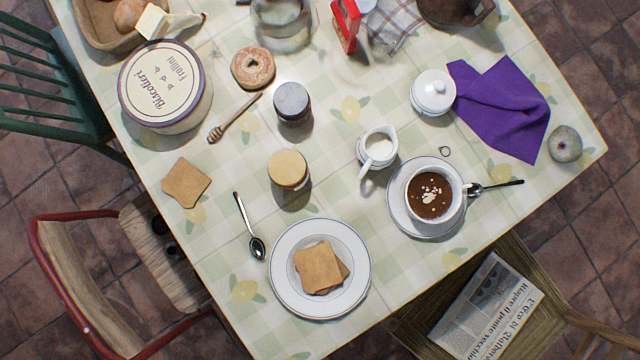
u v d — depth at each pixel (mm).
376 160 829
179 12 963
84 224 1681
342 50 954
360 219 918
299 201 922
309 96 874
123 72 852
